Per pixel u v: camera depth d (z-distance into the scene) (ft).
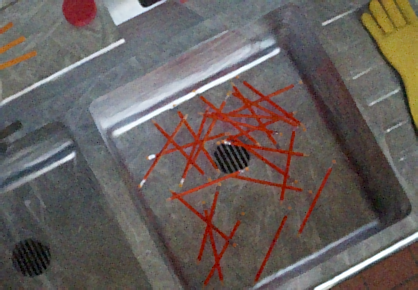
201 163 6.064
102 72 5.160
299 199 6.017
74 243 5.984
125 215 5.027
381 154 5.127
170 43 5.184
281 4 5.219
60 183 6.050
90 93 5.141
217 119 5.994
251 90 6.142
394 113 5.166
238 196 6.025
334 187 6.027
